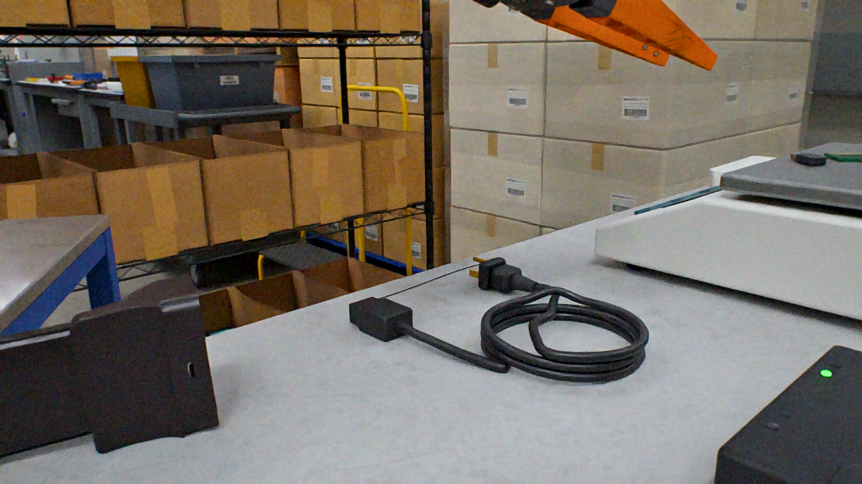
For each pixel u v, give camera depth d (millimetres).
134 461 354
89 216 832
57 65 5426
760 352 476
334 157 1788
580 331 513
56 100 4477
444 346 466
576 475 339
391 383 435
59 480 339
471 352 458
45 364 345
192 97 3040
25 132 5743
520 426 384
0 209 1280
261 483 335
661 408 402
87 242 752
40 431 352
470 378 441
